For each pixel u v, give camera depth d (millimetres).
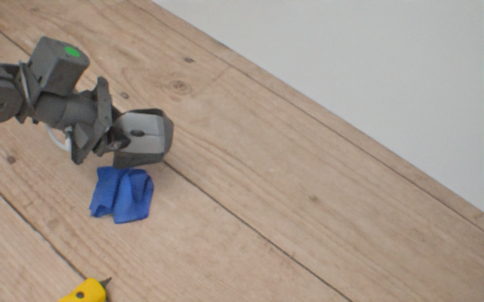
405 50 977
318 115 1151
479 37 870
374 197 1013
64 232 845
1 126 977
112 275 808
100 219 875
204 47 1254
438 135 1020
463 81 930
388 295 864
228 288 828
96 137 760
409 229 971
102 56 1170
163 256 848
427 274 906
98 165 954
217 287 826
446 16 891
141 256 841
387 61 1014
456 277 911
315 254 900
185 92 1131
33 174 914
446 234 977
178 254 855
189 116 1082
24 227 836
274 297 830
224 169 999
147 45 1224
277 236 913
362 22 1007
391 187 1039
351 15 1015
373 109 1092
